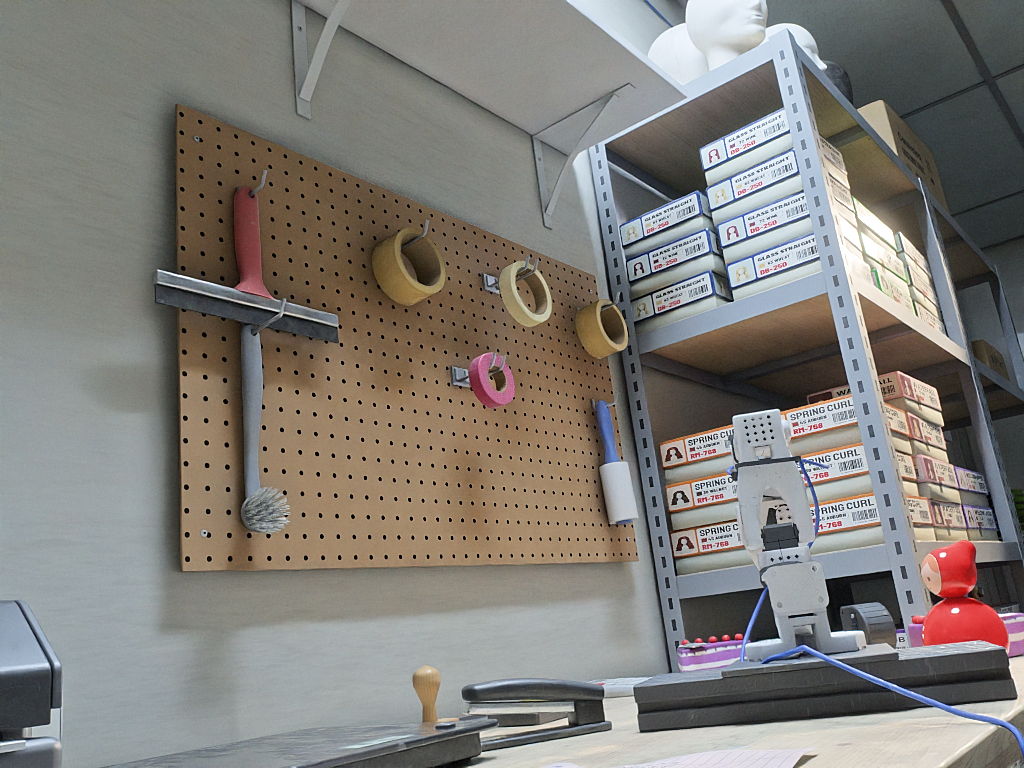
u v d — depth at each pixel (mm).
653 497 1678
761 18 1761
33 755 474
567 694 836
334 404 1133
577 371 1604
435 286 1251
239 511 982
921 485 1681
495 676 1262
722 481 1621
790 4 2708
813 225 1552
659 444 1716
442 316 1348
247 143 1136
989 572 4044
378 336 1228
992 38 3001
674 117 1870
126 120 1030
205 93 1133
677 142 1971
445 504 1243
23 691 484
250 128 1178
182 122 1064
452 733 704
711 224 1758
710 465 1646
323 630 1055
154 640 892
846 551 1439
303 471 1066
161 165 1052
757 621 1949
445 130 1525
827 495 1498
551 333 1571
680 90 1661
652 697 796
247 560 974
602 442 1606
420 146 1458
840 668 751
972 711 671
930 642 941
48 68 969
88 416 901
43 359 881
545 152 1774
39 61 963
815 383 2296
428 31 1413
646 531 1687
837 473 1491
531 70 1543
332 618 1069
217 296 1001
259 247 1069
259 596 1000
